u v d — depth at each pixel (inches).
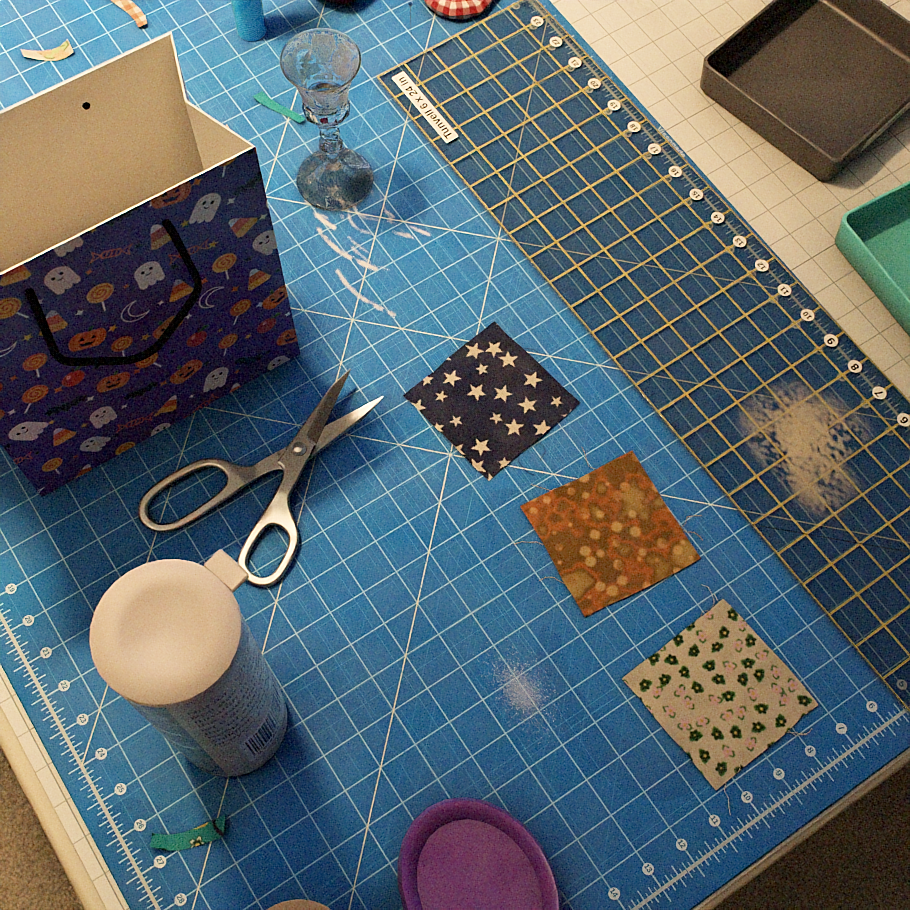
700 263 36.12
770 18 39.26
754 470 33.49
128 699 22.40
